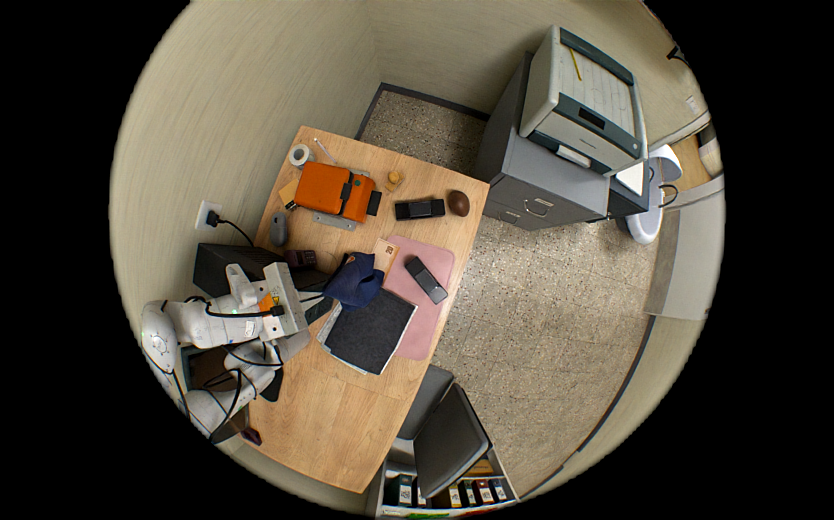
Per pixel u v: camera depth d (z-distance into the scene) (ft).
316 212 2.269
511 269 4.721
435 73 4.237
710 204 2.622
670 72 1.541
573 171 2.611
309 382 2.122
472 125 5.170
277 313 0.796
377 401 2.110
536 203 3.108
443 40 3.343
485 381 4.352
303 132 2.533
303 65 2.369
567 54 2.106
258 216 2.608
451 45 3.401
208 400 0.723
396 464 3.595
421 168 2.481
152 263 1.092
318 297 1.377
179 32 0.635
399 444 3.807
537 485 3.400
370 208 2.303
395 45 3.763
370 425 2.052
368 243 2.363
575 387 4.263
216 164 1.707
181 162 1.285
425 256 2.348
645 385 3.128
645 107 2.561
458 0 2.480
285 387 2.096
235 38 1.275
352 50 3.262
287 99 2.384
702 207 3.041
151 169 0.971
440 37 3.297
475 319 4.567
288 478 1.864
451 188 2.454
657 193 4.163
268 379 1.262
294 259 1.839
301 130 2.537
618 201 3.279
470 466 1.571
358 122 4.733
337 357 2.138
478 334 4.519
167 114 0.971
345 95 3.726
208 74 1.212
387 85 5.047
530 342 4.485
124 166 0.633
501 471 2.849
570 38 2.003
